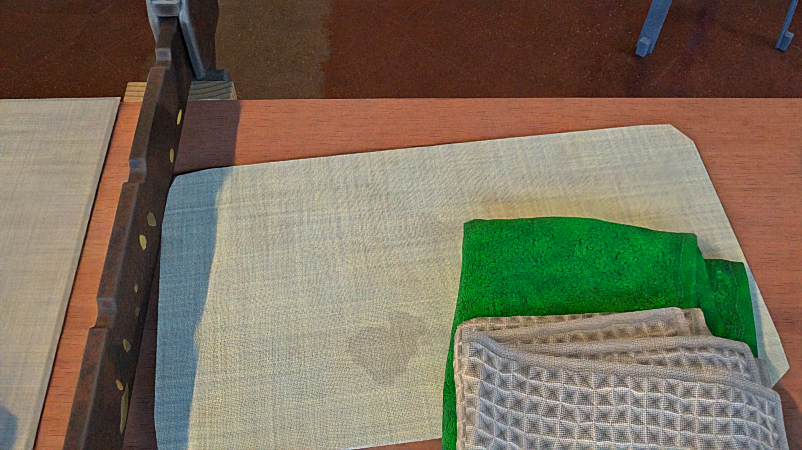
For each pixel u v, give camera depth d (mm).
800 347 422
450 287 439
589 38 2108
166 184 473
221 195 476
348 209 470
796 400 405
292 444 389
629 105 523
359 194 476
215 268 446
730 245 455
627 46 2091
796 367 415
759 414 370
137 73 2034
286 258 450
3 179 486
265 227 462
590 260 425
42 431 396
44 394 406
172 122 487
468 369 361
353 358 415
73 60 2063
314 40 2102
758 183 486
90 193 480
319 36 2111
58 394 407
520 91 1995
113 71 2039
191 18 500
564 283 421
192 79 538
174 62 491
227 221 465
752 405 370
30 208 474
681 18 2156
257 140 506
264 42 2098
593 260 425
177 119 498
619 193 477
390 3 2187
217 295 436
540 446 352
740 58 2068
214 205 471
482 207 471
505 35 2113
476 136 507
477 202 473
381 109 521
